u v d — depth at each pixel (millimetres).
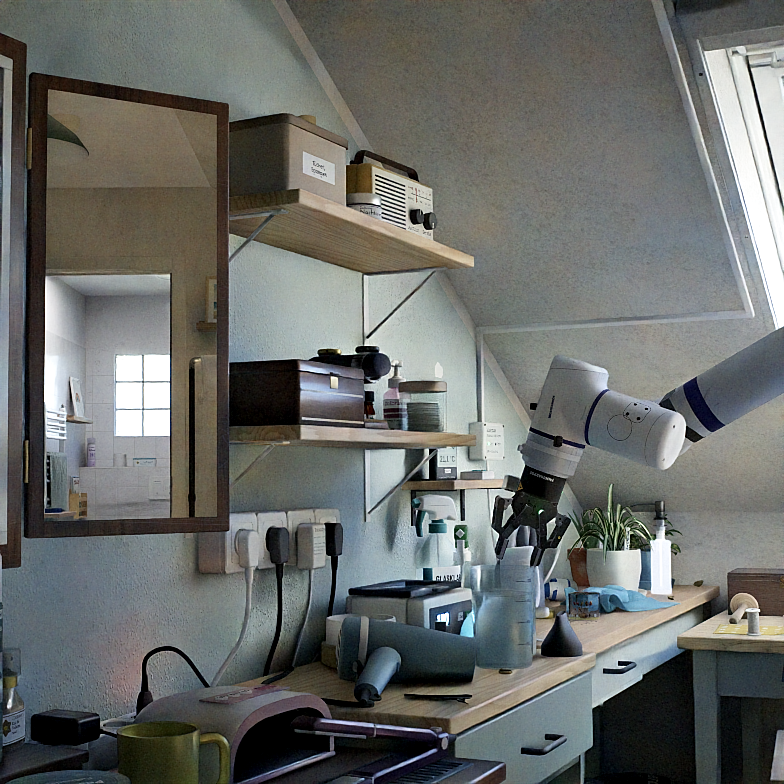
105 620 1561
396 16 2001
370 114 2209
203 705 1372
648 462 2041
